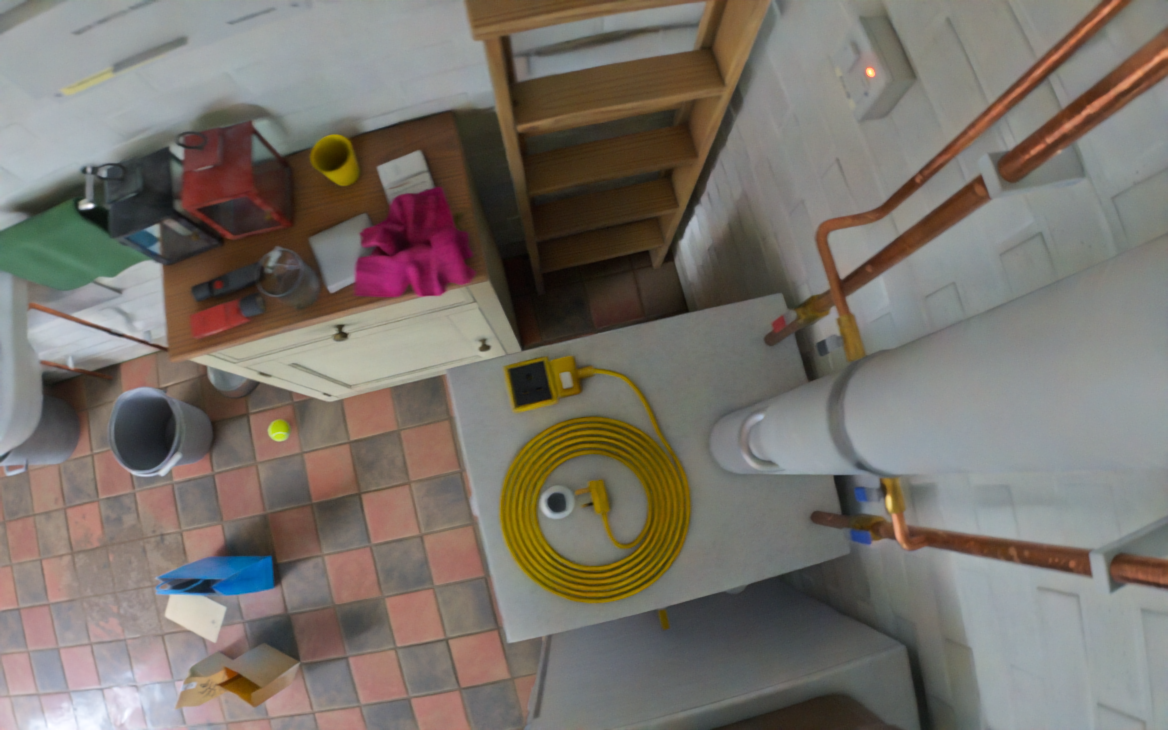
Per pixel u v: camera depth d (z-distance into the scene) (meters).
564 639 1.389
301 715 1.742
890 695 0.819
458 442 1.865
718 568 0.982
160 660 1.757
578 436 1.010
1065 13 0.374
